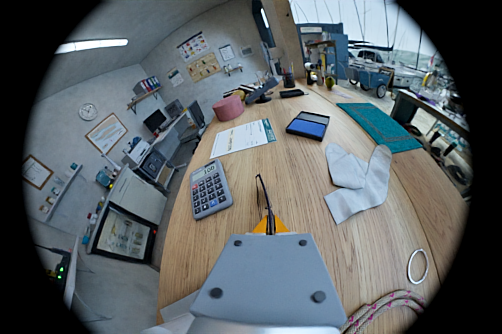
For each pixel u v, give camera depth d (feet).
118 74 2.756
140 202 3.710
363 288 0.203
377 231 0.334
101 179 2.306
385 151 0.530
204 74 5.746
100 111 2.429
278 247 0.221
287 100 1.533
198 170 1.013
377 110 0.819
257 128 1.231
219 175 0.900
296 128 0.977
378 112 0.797
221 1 1.811
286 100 1.541
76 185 1.516
